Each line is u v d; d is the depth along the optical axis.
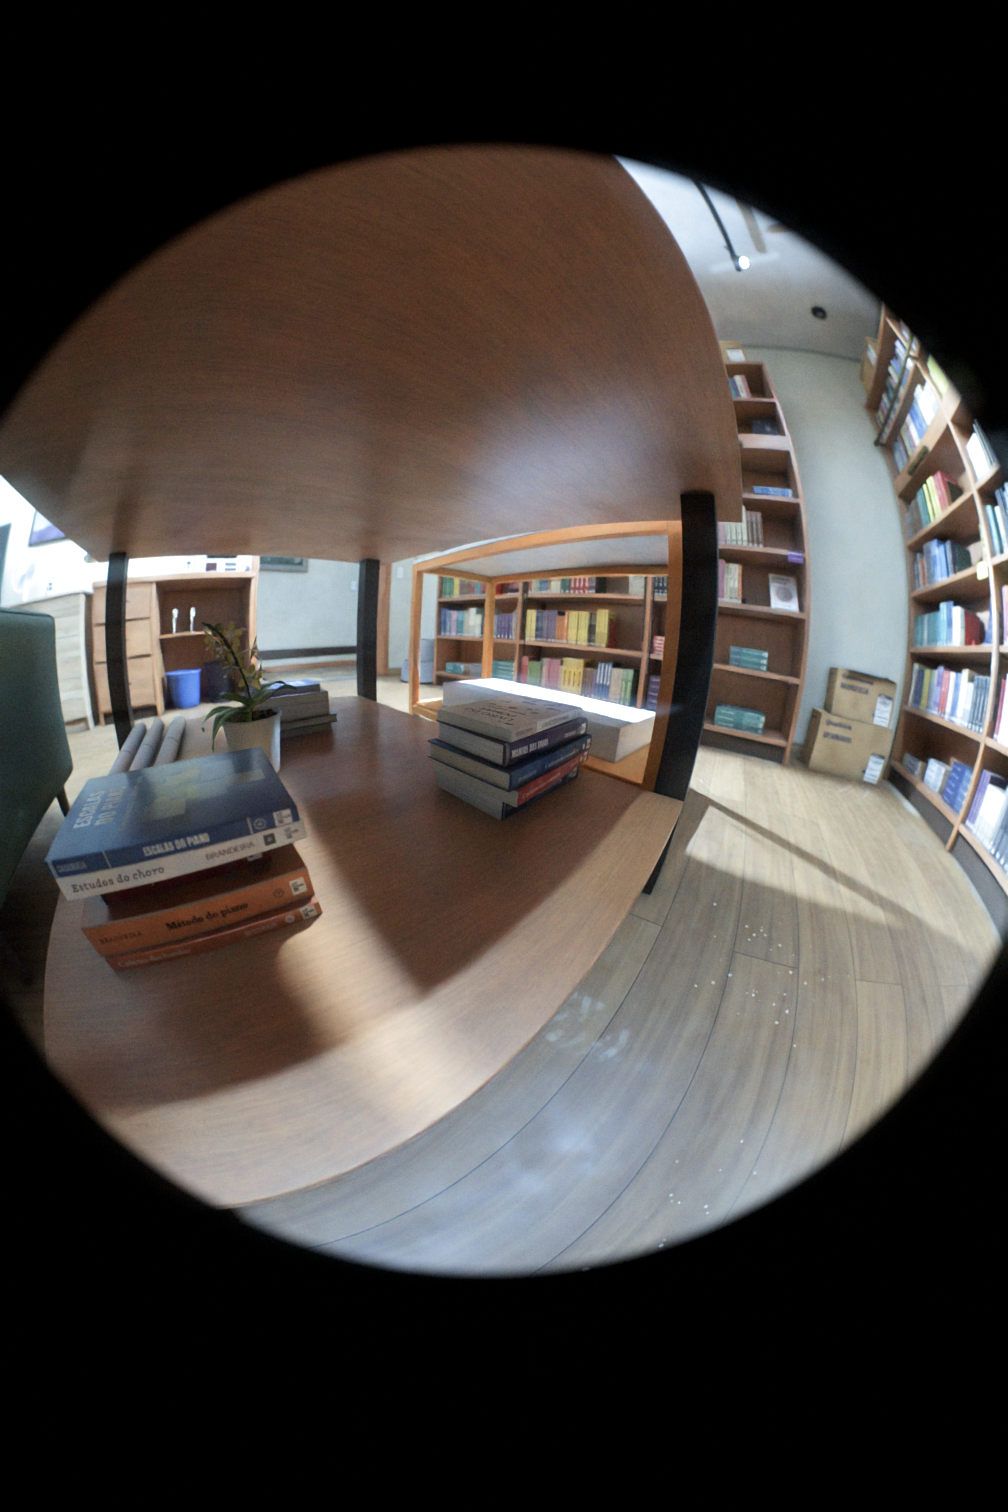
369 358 0.168
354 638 4.173
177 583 1.403
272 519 0.560
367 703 1.073
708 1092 0.130
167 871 0.137
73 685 0.825
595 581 1.789
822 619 1.102
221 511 0.444
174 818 0.160
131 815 0.142
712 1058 0.178
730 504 0.374
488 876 0.319
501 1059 0.126
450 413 0.277
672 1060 0.198
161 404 0.110
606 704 1.121
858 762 0.897
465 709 0.492
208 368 0.103
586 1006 0.314
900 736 0.767
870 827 0.545
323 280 0.061
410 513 0.631
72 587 0.876
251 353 0.112
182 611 1.697
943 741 0.457
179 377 0.091
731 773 1.119
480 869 0.329
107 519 0.256
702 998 0.282
